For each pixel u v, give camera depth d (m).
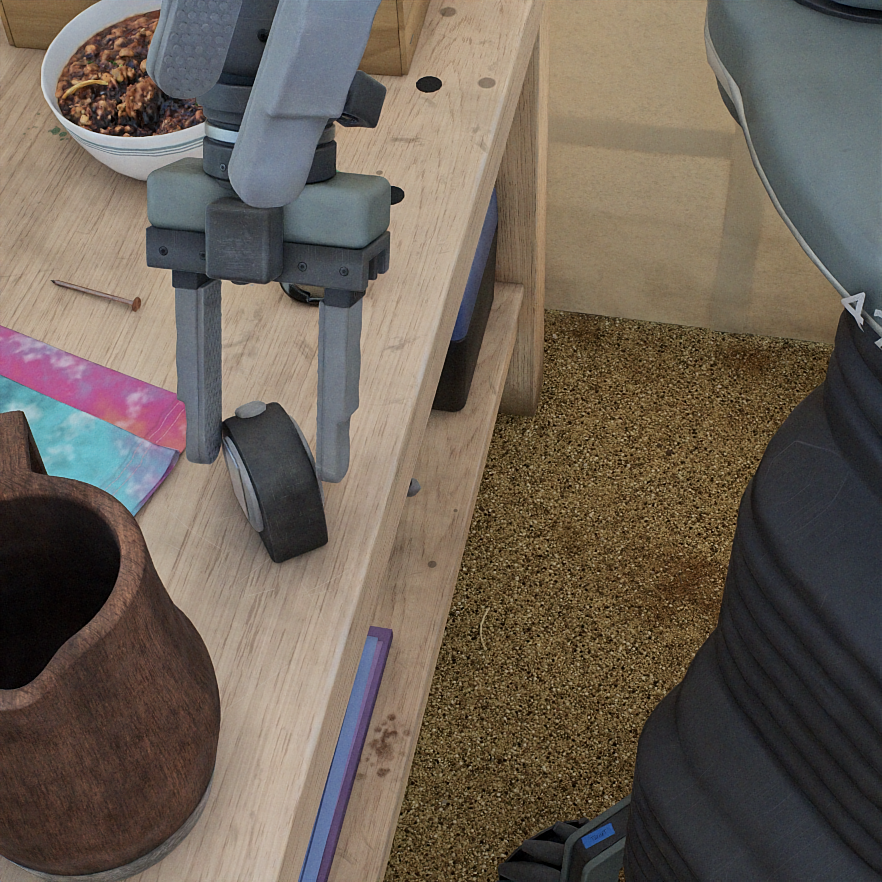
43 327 0.917
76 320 0.920
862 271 0.667
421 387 0.882
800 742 0.967
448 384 1.632
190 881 0.685
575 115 1.850
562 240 2.014
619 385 2.019
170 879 0.686
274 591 0.786
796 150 0.706
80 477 0.830
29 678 0.718
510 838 1.608
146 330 0.912
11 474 0.621
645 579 1.816
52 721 0.565
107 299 0.931
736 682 1.033
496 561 1.841
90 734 0.585
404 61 1.054
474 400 1.684
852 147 0.694
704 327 2.076
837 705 0.903
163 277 0.942
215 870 0.688
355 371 0.752
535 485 1.915
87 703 0.575
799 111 0.717
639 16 1.724
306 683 0.750
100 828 0.622
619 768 1.656
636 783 1.101
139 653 0.590
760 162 0.742
